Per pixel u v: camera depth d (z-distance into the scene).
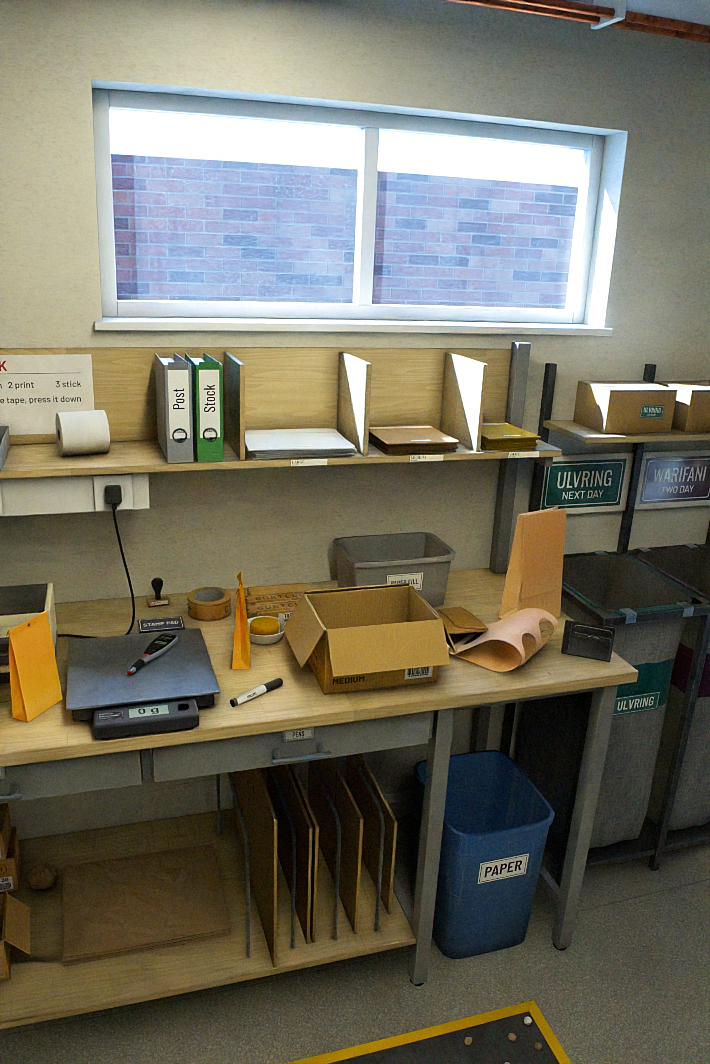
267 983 2.085
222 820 2.434
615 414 2.194
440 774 1.870
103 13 1.733
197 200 4.888
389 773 2.663
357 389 1.982
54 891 2.129
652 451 2.519
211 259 5.027
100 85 1.836
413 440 2.010
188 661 1.761
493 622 2.118
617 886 2.462
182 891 2.126
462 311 2.321
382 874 2.130
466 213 5.405
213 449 1.860
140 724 1.552
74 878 2.149
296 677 1.808
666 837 2.563
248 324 2.033
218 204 4.931
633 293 2.346
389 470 2.303
